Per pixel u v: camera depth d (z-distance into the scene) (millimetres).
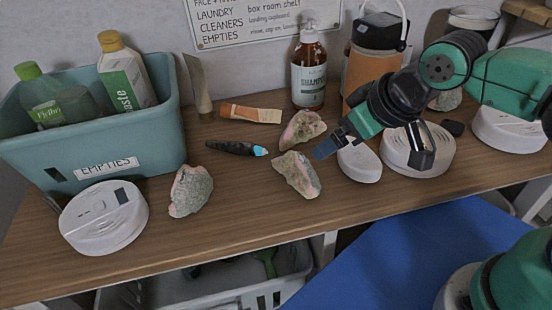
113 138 415
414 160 302
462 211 489
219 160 514
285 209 429
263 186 464
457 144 503
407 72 265
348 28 624
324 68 544
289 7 566
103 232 376
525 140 456
